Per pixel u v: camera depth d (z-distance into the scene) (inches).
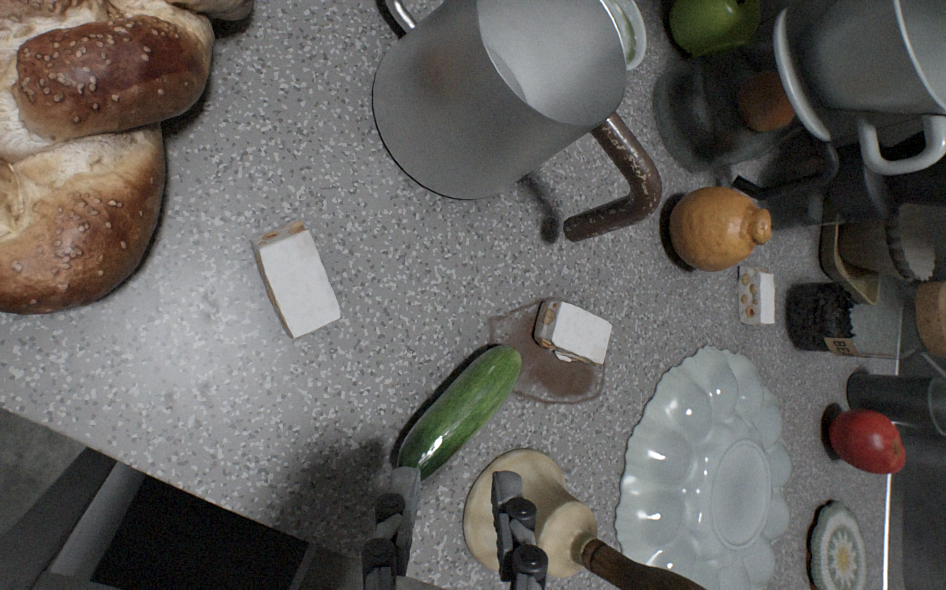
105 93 6.54
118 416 8.28
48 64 6.07
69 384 8.00
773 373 17.36
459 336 11.57
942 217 21.50
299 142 10.51
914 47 11.87
